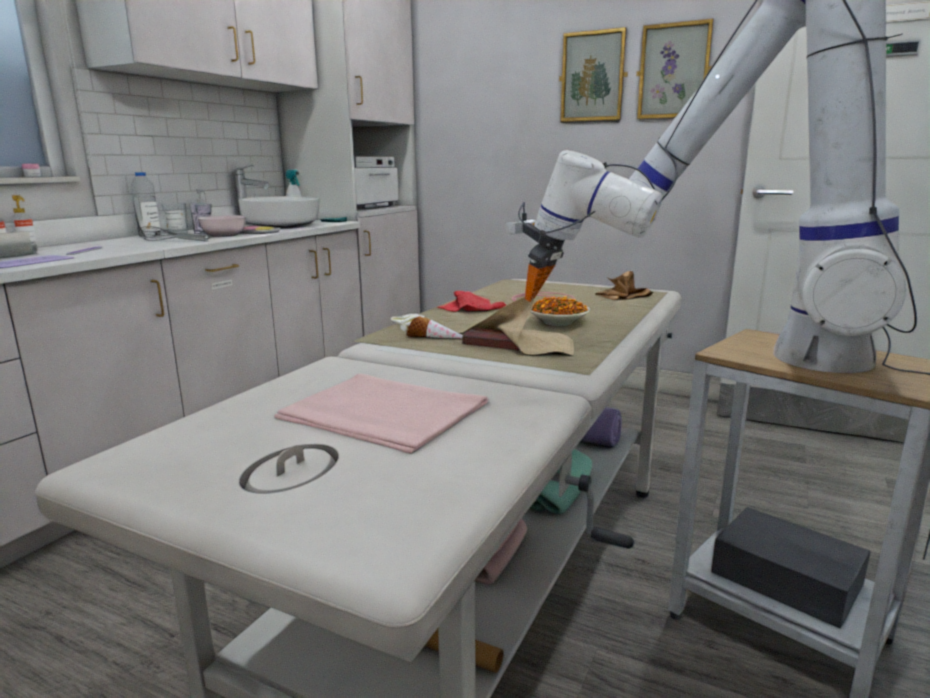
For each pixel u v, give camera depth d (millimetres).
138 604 1717
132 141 2480
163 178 2622
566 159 1289
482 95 3284
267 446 1009
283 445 1013
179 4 2293
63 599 1739
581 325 1735
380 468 934
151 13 2200
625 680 1453
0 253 1941
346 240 3055
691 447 1500
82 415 1972
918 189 2395
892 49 2313
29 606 1712
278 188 3219
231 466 944
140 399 2149
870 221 1070
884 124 1068
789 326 1383
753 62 1225
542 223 1361
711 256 2989
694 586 1580
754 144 2582
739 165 2834
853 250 1086
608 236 3184
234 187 2963
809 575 1423
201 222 2455
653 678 1458
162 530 798
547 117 3163
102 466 947
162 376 2217
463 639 851
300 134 3134
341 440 1029
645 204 1252
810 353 1346
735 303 2778
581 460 1838
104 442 2050
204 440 1033
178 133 2659
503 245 3456
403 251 3528
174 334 2240
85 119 2306
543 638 1583
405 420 1083
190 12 2337
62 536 2033
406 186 3573
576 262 3295
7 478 1796
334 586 684
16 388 1788
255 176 3071
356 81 2972
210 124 2798
